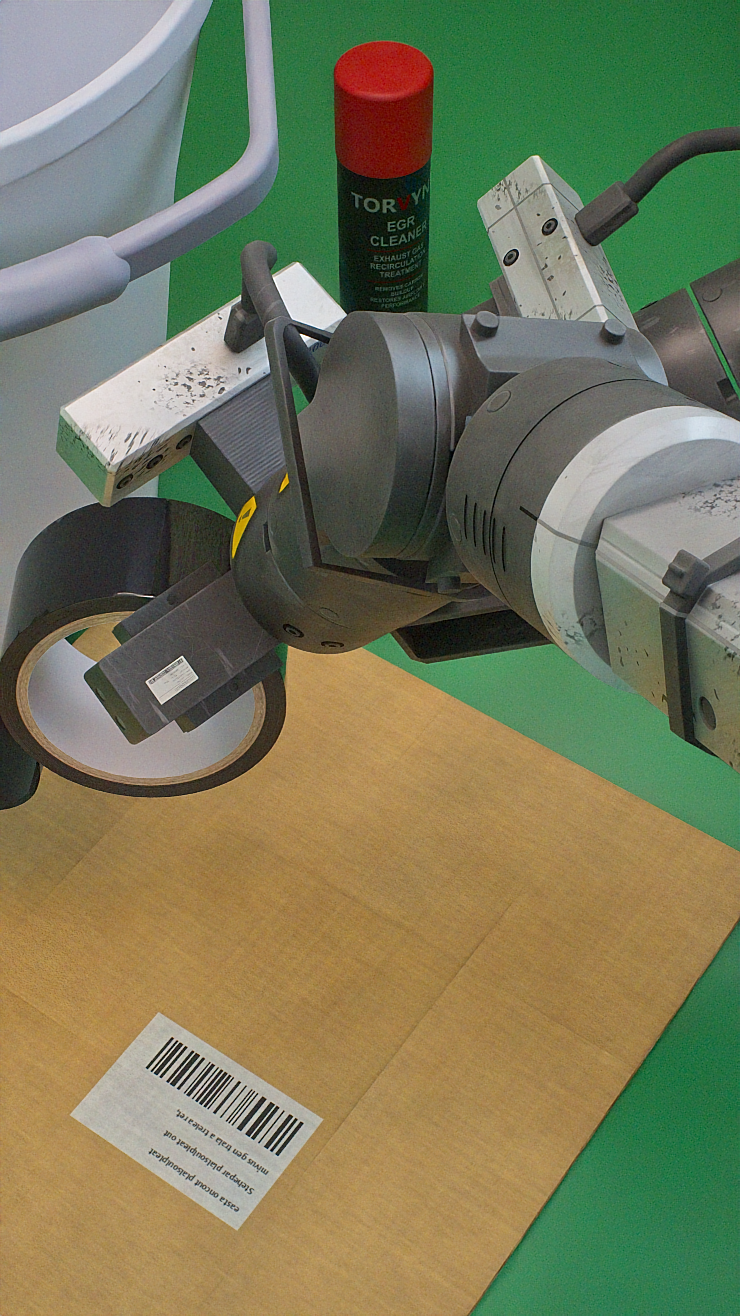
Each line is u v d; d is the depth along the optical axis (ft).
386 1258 2.232
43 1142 2.322
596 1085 2.365
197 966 2.469
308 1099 2.355
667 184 3.456
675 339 2.055
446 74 3.661
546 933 2.496
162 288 2.544
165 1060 2.388
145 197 2.299
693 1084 2.380
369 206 2.966
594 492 1.257
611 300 1.937
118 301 2.386
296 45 3.721
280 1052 2.394
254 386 1.908
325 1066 2.382
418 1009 2.430
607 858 2.566
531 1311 2.207
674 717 1.183
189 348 1.898
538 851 2.573
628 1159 2.320
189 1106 2.350
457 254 3.341
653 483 1.264
